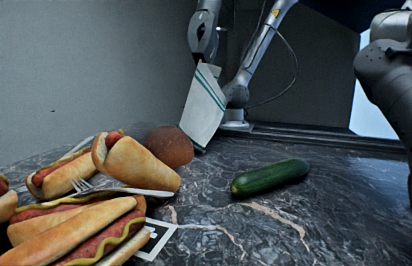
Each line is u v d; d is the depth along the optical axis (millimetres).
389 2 2465
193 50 522
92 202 241
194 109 530
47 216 203
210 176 409
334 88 4451
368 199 329
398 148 541
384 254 214
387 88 230
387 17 266
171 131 466
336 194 347
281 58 4624
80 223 171
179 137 461
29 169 414
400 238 235
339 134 668
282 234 256
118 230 191
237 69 4957
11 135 936
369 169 448
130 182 251
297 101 4743
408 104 202
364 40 3903
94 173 396
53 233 154
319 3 3856
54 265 140
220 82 4652
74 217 178
